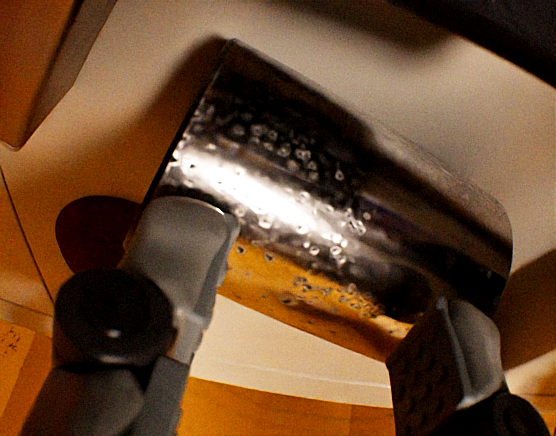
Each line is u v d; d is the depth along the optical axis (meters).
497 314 0.154
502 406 0.054
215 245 0.061
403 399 0.070
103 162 0.133
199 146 0.071
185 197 0.068
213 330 0.188
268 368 0.206
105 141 0.127
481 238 0.086
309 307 0.084
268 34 0.099
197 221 0.062
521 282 0.141
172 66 0.108
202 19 0.098
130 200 0.142
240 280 0.082
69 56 0.087
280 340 0.185
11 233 0.168
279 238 0.076
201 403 0.320
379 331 0.087
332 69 0.102
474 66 0.095
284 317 0.089
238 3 0.095
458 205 0.086
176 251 0.057
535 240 0.127
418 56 0.096
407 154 0.086
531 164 0.109
